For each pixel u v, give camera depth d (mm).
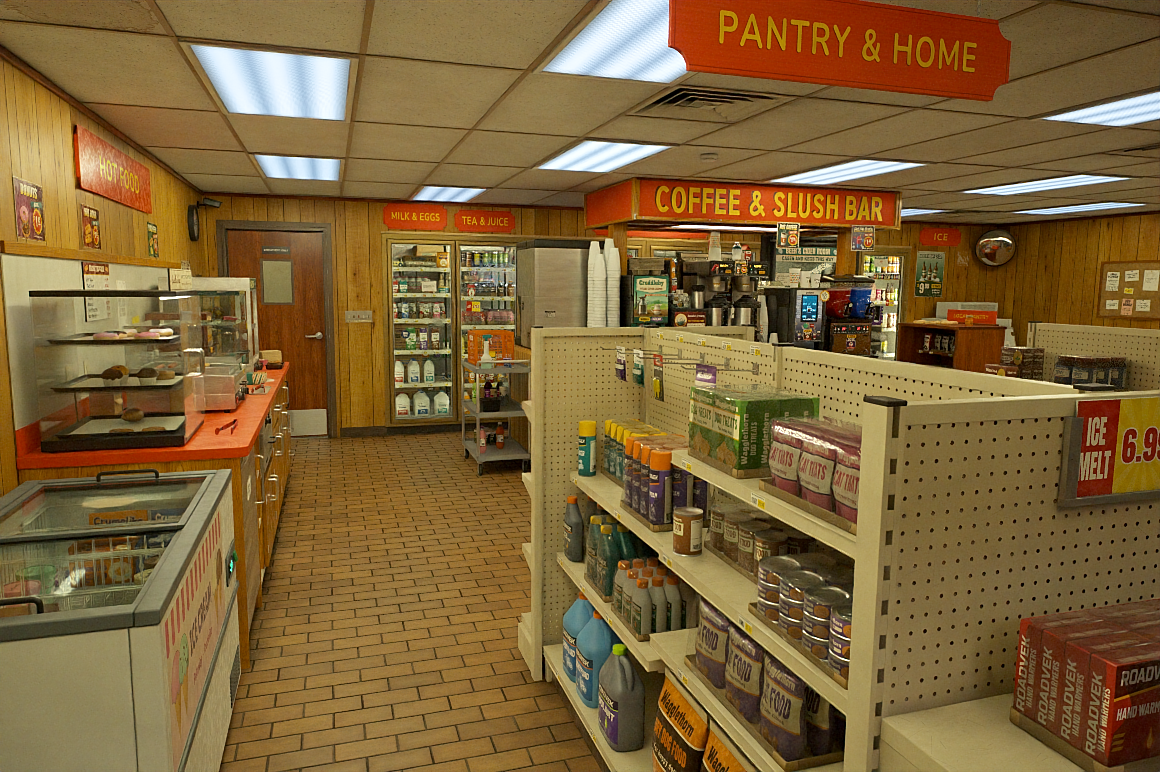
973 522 1146
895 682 1138
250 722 2733
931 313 9807
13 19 2460
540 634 3019
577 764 2511
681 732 1912
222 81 3164
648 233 8496
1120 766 973
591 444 2858
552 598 3050
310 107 3619
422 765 2499
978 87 1925
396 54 2799
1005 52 1937
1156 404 1221
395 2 2280
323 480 6081
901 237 9530
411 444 7469
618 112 3699
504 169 5586
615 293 6169
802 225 6359
